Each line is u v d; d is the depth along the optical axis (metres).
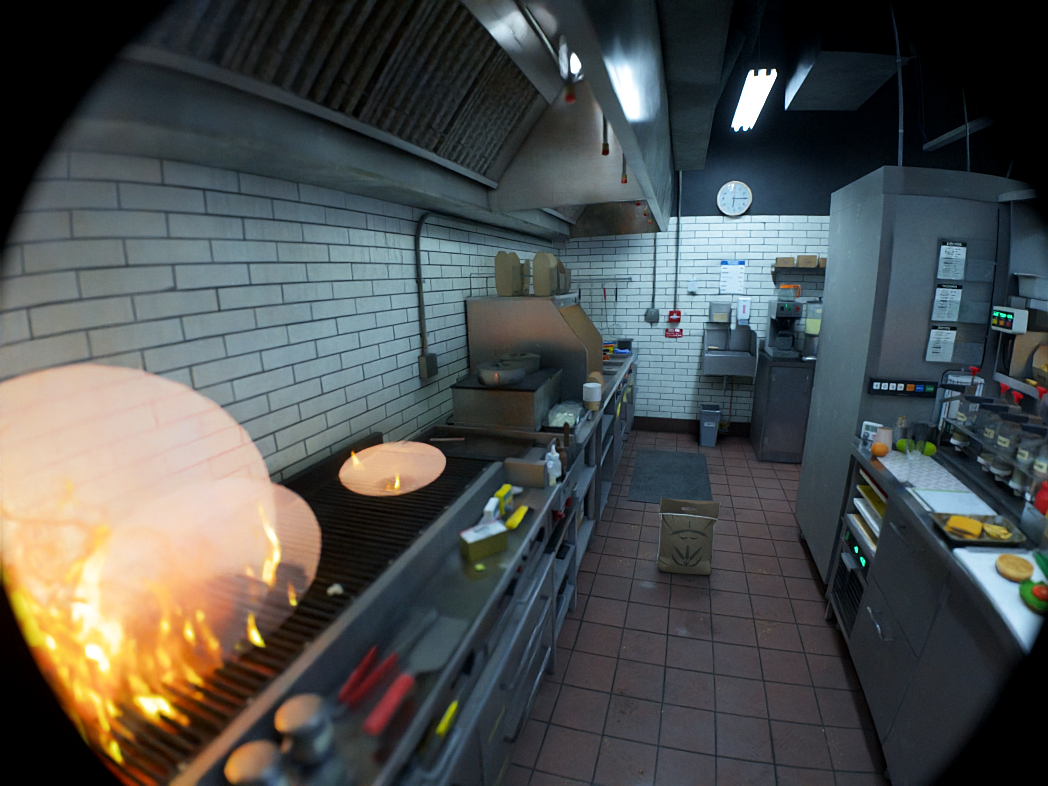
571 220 4.042
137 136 0.841
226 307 1.273
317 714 0.671
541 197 2.375
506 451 1.962
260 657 0.788
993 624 0.864
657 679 1.885
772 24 3.636
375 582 1.003
